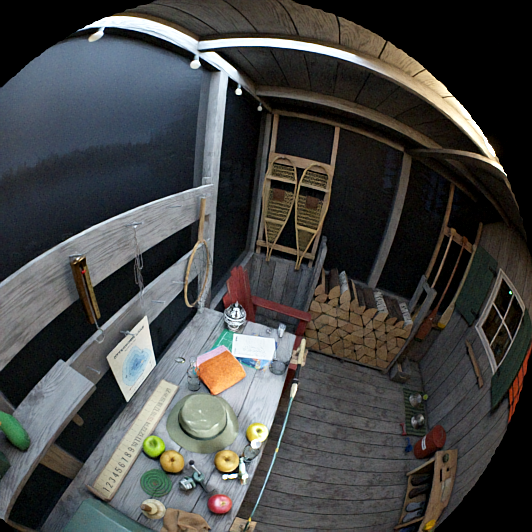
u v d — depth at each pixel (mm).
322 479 1248
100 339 546
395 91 394
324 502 1079
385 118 792
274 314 2683
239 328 1230
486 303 995
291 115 1443
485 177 389
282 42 318
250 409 861
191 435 705
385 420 1613
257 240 2236
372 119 847
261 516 1037
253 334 1204
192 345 1113
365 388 1940
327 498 1104
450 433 994
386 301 1925
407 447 1278
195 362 810
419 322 1611
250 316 1981
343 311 1913
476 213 957
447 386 1394
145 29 180
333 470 1300
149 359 776
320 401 1845
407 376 1872
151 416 782
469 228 1304
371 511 892
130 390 695
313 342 2201
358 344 2021
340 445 1478
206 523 474
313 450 1466
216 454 653
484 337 978
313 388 1962
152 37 243
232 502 549
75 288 425
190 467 648
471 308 1206
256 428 725
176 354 1059
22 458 218
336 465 1332
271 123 1575
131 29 152
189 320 1474
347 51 247
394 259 6819
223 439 730
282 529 931
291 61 529
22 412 298
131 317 661
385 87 415
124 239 533
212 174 952
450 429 1031
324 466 1340
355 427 1601
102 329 503
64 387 379
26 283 298
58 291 380
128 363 653
